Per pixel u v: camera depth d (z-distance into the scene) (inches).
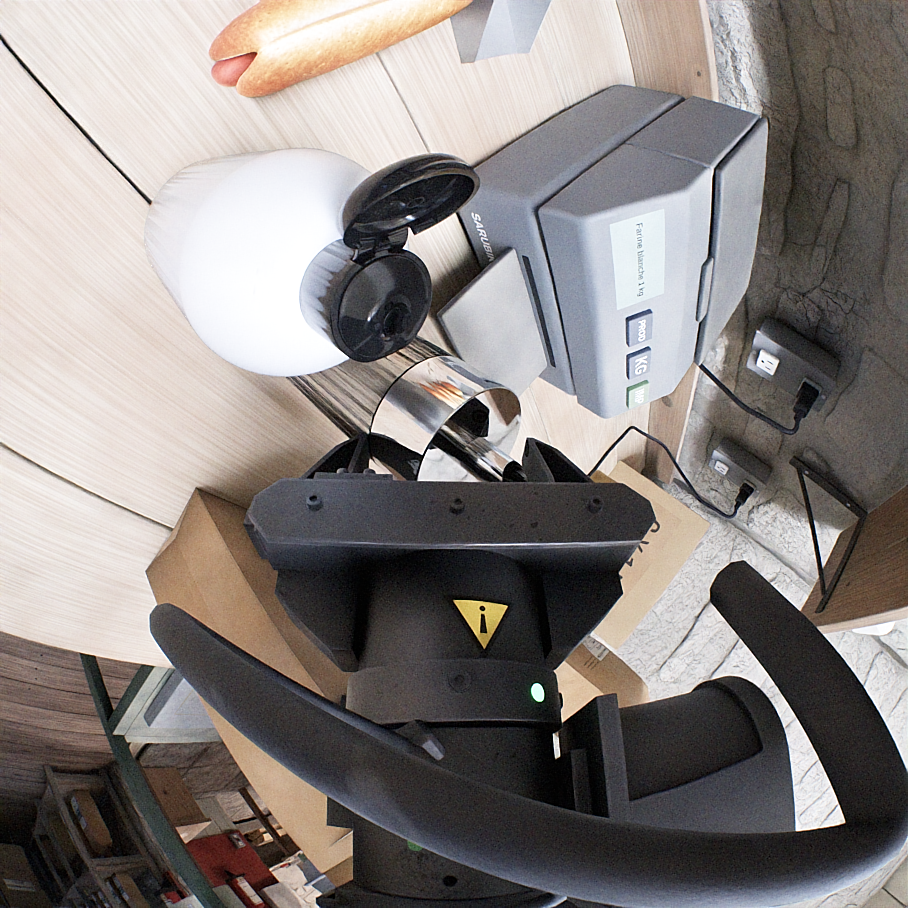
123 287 6.35
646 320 10.49
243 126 6.11
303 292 3.69
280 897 69.82
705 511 43.05
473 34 6.90
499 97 9.35
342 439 13.13
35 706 37.63
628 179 7.97
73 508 7.56
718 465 31.24
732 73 8.95
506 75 8.93
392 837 2.89
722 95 10.30
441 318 10.00
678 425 33.84
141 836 46.58
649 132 8.74
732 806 2.50
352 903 2.42
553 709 4.03
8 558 6.34
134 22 2.86
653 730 3.47
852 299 13.08
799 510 29.00
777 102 8.58
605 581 5.42
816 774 25.37
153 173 5.47
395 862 2.69
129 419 7.88
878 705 24.93
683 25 7.82
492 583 4.74
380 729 3.06
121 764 25.06
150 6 2.80
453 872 2.54
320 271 3.52
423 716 3.56
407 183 2.39
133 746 59.43
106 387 7.10
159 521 9.74
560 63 9.59
